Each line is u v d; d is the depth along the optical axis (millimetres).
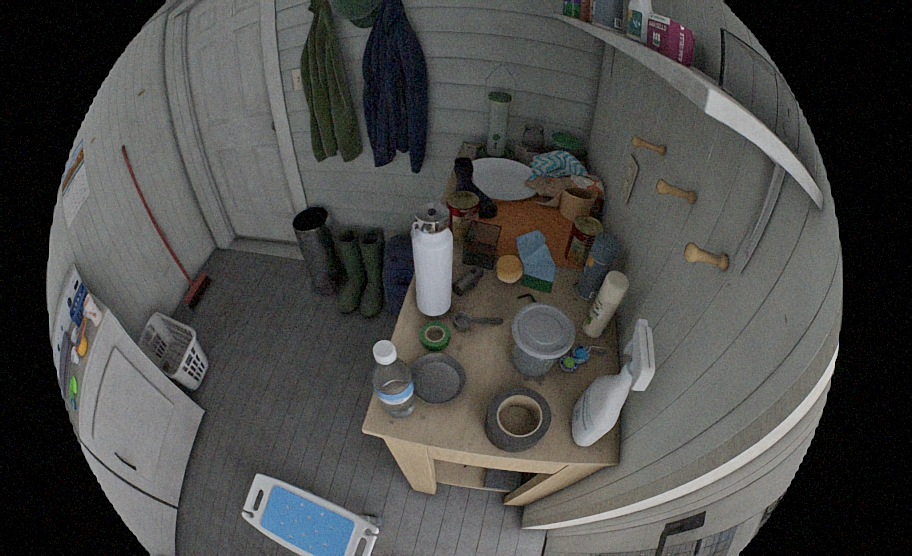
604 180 1000
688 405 373
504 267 806
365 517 998
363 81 1218
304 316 1877
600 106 1037
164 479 939
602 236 707
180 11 696
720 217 351
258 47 1186
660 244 570
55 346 397
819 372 97
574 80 1057
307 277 2071
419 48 1055
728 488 275
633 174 714
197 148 1658
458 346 730
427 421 622
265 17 942
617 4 354
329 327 1834
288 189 1908
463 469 1207
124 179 1137
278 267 2127
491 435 574
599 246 695
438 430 610
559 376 680
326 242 1733
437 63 1125
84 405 466
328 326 1838
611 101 897
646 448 461
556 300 810
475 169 1164
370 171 1567
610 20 388
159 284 1678
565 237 956
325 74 1112
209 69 1253
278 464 1311
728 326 314
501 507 1231
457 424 618
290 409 1509
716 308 351
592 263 735
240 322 1833
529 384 671
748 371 248
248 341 1750
